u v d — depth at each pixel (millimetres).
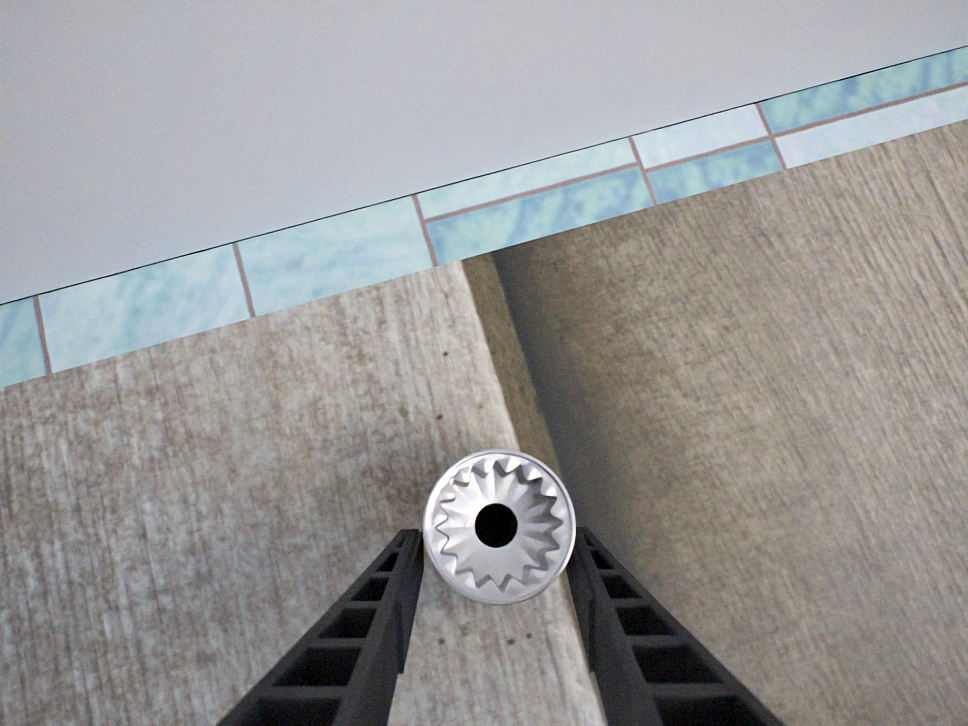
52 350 186
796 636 174
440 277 192
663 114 197
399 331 188
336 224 196
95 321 188
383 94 151
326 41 130
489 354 188
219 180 163
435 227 196
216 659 169
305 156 164
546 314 190
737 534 179
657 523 179
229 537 176
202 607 172
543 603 174
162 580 173
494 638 172
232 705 167
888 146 204
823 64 197
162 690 168
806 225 198
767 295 193
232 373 185
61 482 177
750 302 193
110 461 179
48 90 122
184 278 191
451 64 148
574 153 203
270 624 171
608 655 106
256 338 187
